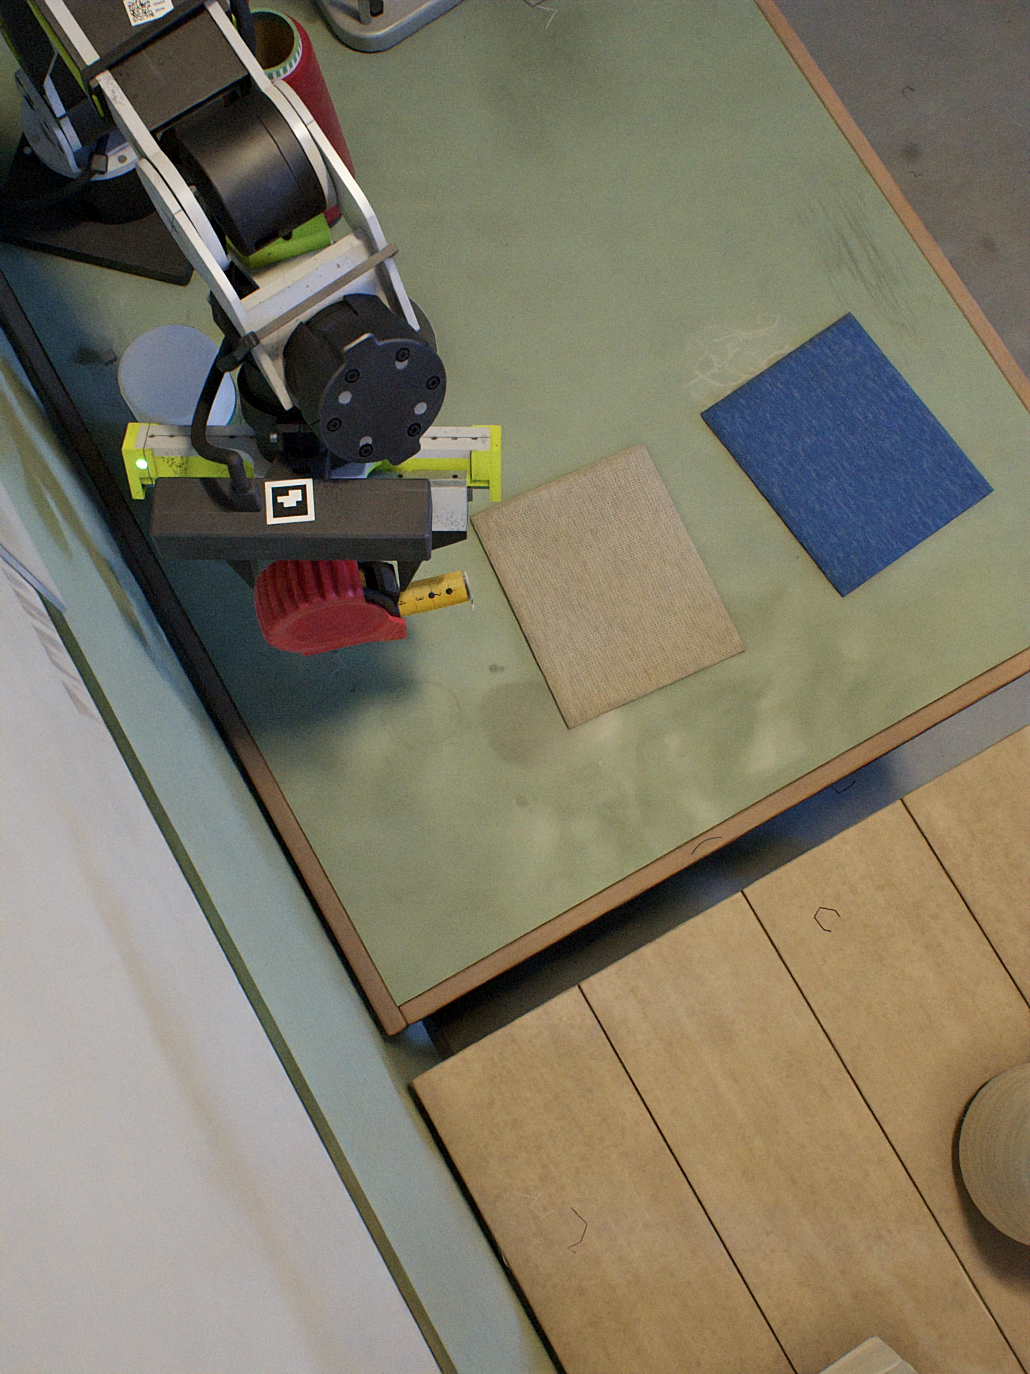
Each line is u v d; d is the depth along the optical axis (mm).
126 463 795
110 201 1087
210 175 652
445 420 1106
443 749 1058
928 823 1029
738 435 1101
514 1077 995
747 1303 968
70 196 1090
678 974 1008
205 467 799
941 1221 978
